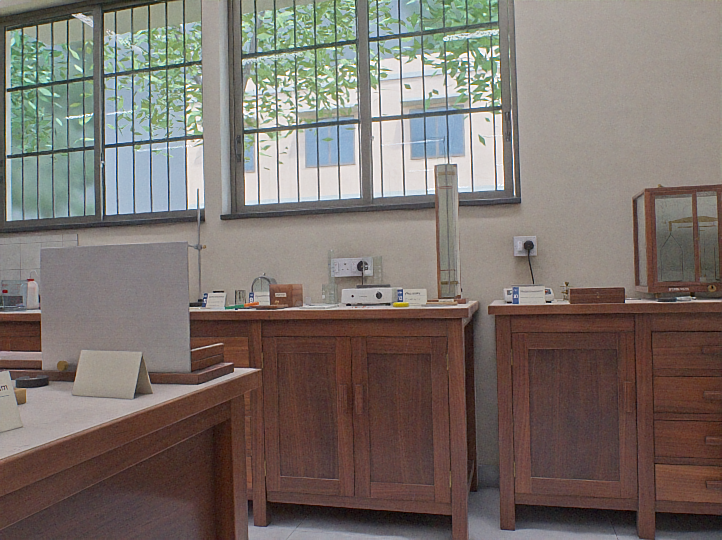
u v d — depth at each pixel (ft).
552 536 7.127
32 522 2.221
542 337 7.267
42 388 3.193
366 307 7.493
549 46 8.755
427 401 7.148
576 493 7.149
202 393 3.068
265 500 7.639
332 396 7.452
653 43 8.390
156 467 3.012
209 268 10.141
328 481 7.434
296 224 9.745
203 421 3.246
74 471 2.283
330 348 7.440
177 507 3.183
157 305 3.303
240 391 3.490
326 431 7.468
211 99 10.158
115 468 2.520
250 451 7.701
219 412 3.424
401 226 9.302
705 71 8.214
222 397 3.275
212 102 10.153
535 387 7.304
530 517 7.722
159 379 3.271
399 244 9.308
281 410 7.624
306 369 7.542
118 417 2.447
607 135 8.542
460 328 7.023
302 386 7.554
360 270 9.239
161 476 3.051
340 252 9.551
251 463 7.699
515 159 9.187
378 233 9.395
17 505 2.011
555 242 8.716
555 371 7.245
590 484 7.109
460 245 9.068
